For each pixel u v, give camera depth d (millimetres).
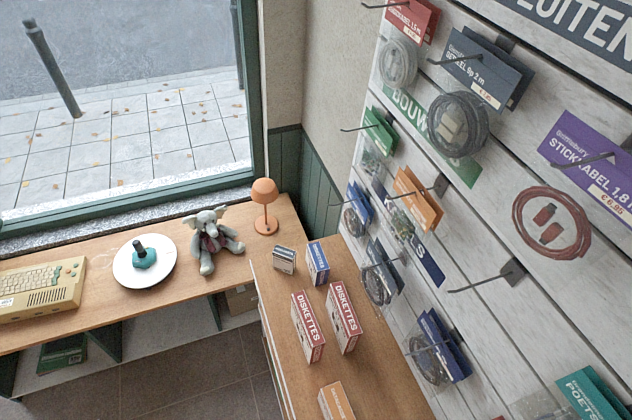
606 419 416
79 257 1515
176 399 1665
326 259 1096
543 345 510
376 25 805
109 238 1618
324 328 1049
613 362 417
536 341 520
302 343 994
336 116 1143
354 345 963
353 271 1177
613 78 354
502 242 549
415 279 818
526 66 427
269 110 1434
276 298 1111
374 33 820
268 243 1607
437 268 722
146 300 1419
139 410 1634
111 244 1596
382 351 1006
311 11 1150
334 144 1213
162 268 1468
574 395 451
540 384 531
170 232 1643
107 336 1582
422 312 756
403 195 634
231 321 1830
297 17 1196
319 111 1283
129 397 1669
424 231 640
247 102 1504
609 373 425
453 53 508
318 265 1080
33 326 1346
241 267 1523
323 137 1303
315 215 1641
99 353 1718
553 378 506
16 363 1677
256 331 1881
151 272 1455
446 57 523
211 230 1454
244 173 1804
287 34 1228
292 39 1247
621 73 347
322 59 1150
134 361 1776
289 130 1545
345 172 1174
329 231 1485
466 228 612
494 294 582
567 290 454
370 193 953
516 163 486
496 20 467
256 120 1552
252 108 1500
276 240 1618
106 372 1741
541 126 439
